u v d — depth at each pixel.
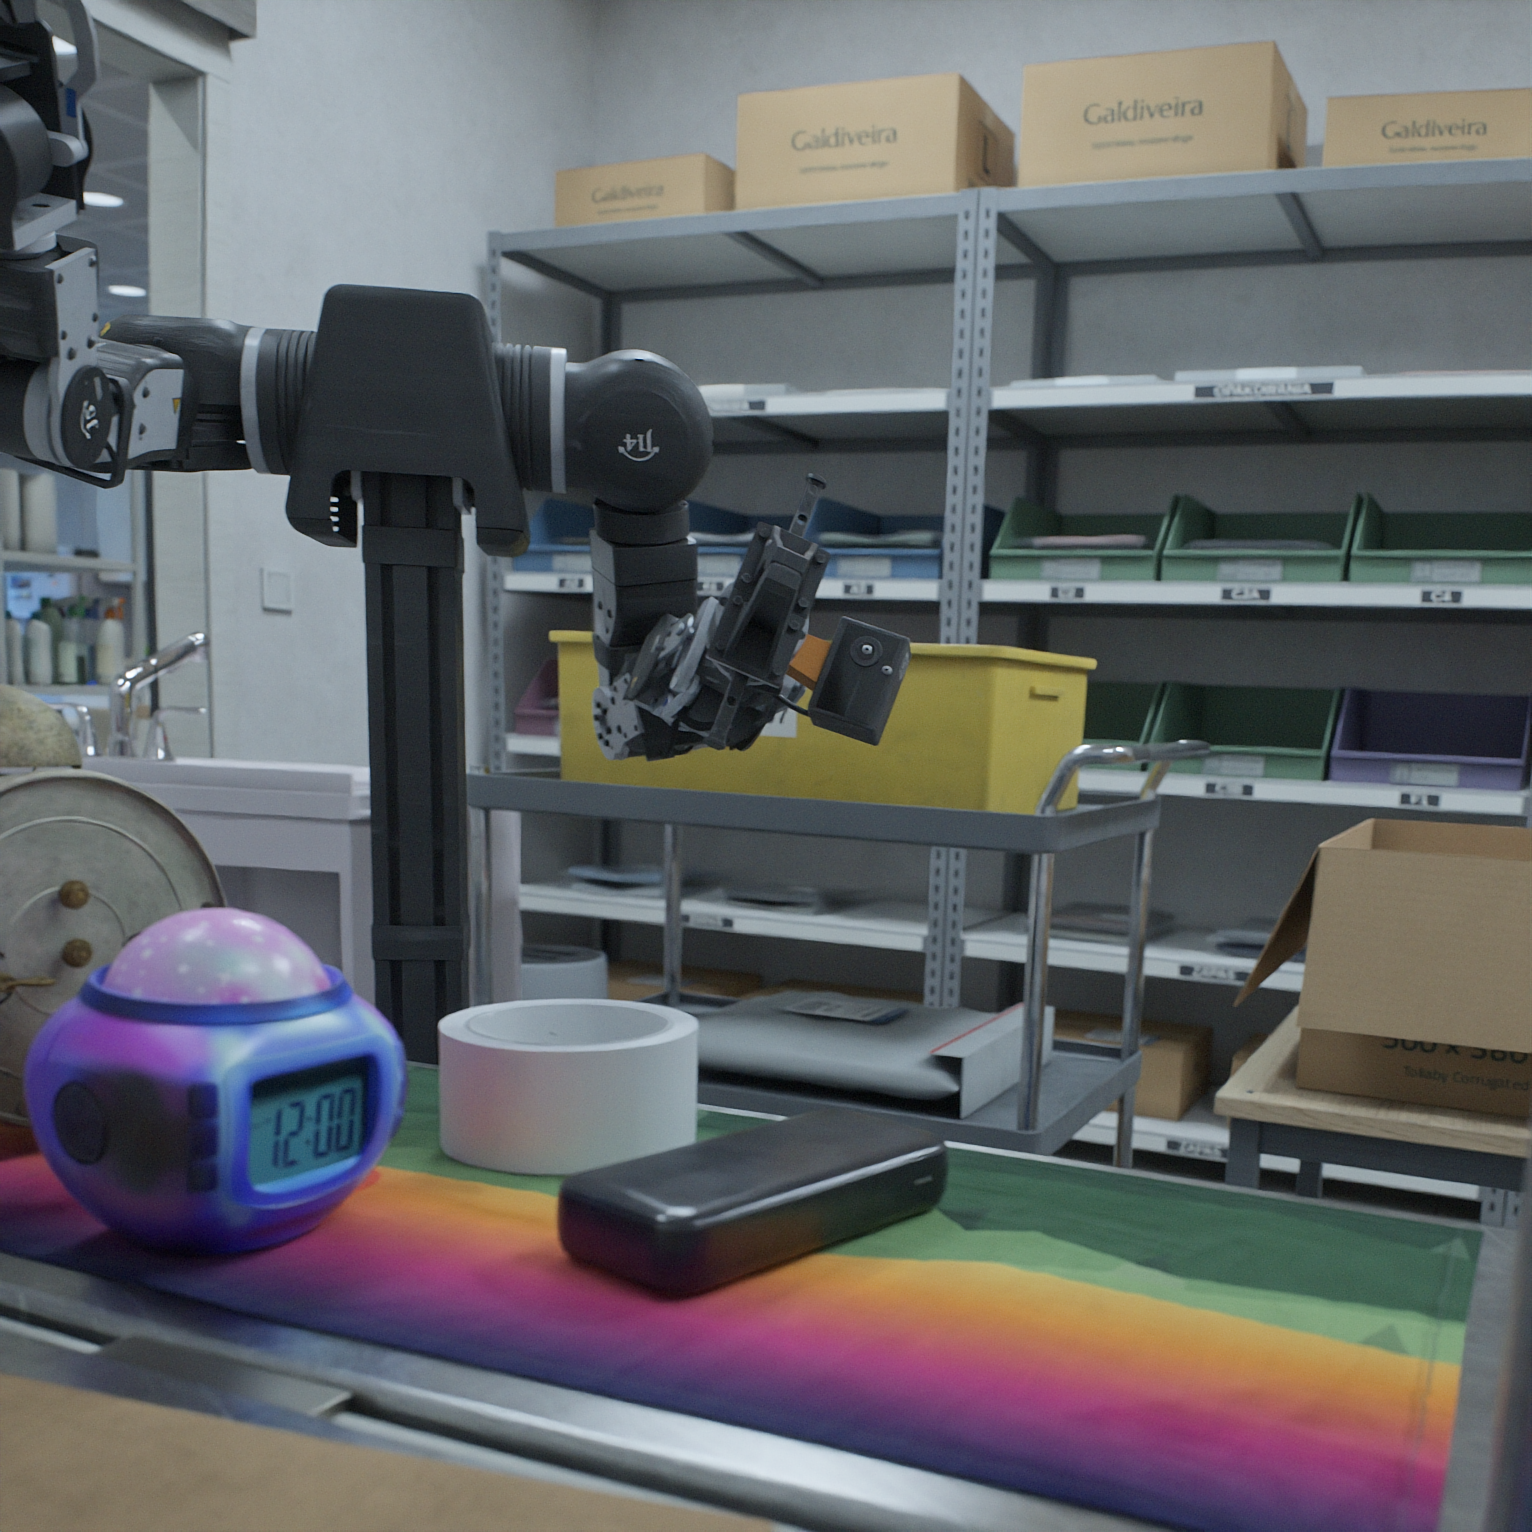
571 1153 0.580
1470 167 2.736
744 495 3.907
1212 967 3.134
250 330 1.024
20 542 4.268
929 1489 0.366
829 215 3.186
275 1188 0.480
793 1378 0.419
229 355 1.007
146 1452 0.364
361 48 3.128
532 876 4.002
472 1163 0.587
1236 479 3.461
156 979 0.467
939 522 3.690
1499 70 3.134
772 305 3.800
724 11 3.725
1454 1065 1.539
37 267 0.770
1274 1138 1.567
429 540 1.065
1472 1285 0.512
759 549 0.895
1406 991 1.492
